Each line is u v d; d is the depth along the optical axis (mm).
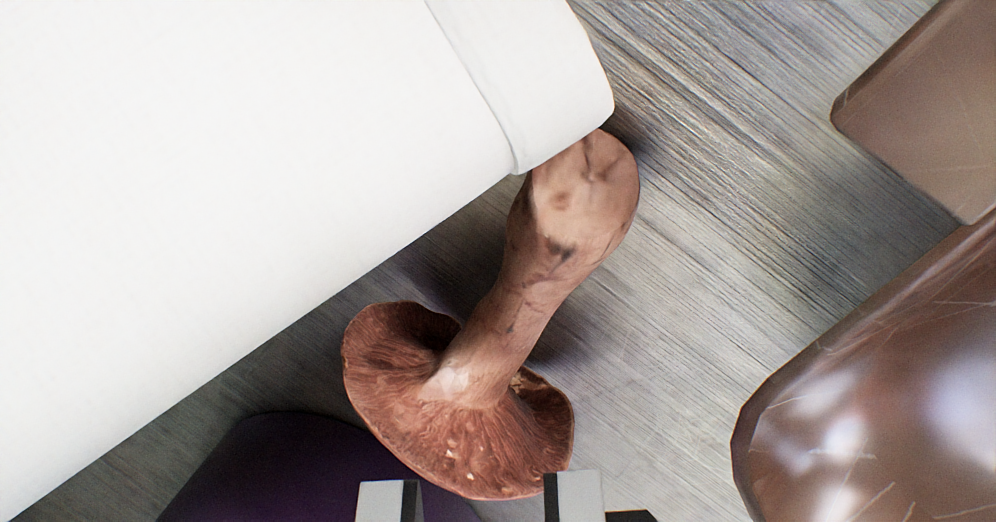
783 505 261
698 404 288
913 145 204
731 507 303
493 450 273
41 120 190
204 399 343
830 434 259
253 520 312
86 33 189
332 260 203
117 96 191
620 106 252
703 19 236
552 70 201
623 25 242
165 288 196
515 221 253
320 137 196
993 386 254
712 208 258
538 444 282
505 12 197
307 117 195
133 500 380
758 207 255
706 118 247
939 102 199
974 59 193
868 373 253
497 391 277
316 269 202
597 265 255
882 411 259
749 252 261
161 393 203
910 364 252
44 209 191
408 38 197
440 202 205
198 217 195
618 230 249
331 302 307
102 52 190
